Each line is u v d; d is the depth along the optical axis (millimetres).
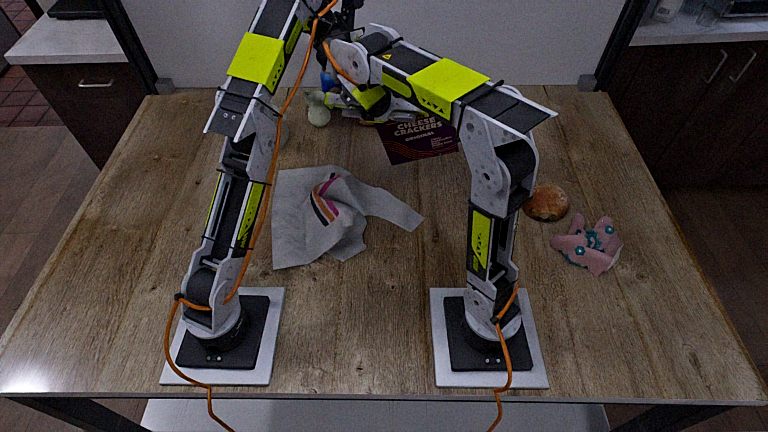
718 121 1678
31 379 771
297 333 814
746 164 1870
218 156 1128
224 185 702
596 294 853
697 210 2019
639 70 1491
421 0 1107
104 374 773
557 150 1116
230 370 762
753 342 1619
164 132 1194
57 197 2156
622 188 1028
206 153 1137
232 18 1153
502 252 654
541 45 1198
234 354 765
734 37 1375
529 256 912
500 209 521
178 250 941
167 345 678
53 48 1389
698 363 764
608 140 1135
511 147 492
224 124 623
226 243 728
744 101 1607
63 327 832
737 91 1571
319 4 687
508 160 483
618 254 863
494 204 524
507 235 622
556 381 749
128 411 1509
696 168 1882
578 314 827
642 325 810
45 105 2639
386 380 755
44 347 808
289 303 854
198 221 991
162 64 1266
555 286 866
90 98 1527
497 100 481
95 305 861
